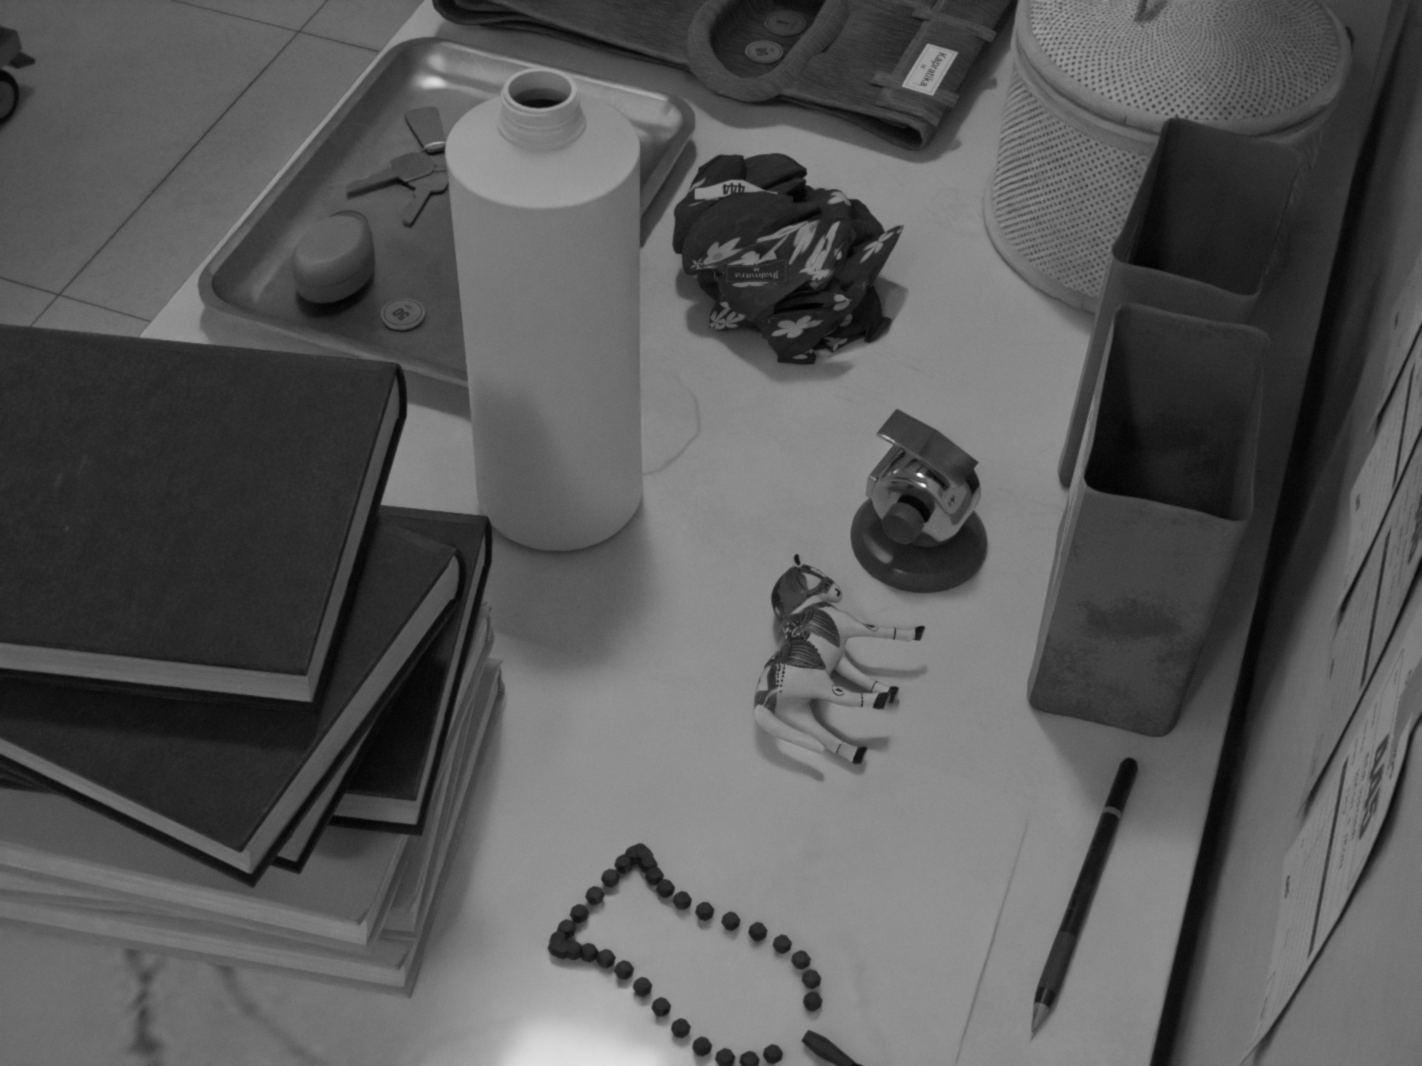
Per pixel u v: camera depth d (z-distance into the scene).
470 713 0.820
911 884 0.804
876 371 1.014
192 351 0.716
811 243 1.000
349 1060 0.743
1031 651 0.890
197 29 2.712
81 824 0.720
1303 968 0.514
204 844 0.645
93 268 2.365
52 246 2.390
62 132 2.545
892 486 0.893
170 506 0.671
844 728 0.858
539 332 0.809
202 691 0.654
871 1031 0.758
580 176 0.764
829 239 0.999
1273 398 1.009
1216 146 0.922
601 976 0.771
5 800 0.726
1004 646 0.892
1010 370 1.017
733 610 0.901
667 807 0.825
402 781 0.704
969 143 1.149
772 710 0.841
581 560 0.919
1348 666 0.603
